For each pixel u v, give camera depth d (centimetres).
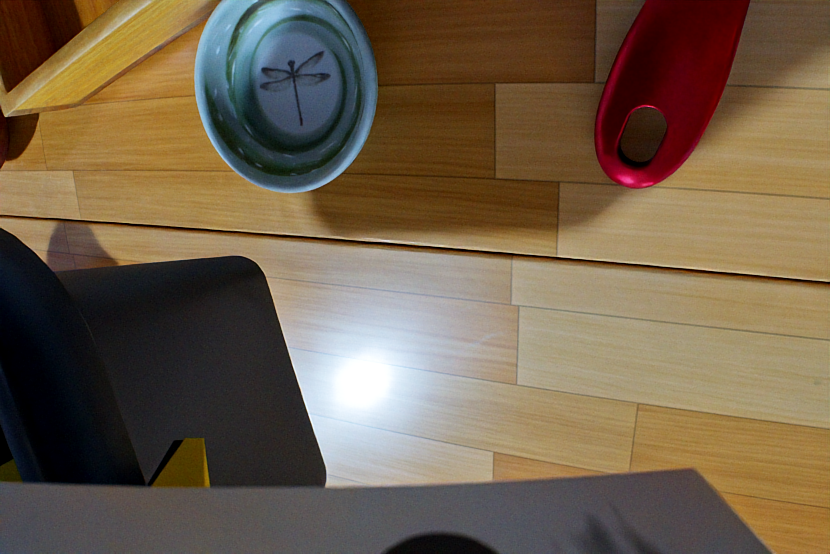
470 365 29.4
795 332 23.1
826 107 20.3
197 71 27.5
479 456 30.9
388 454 33.2
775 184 21.8
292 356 33.7
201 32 29.5
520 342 28.0
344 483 35.3
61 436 7.4
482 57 24.6
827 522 24.8
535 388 28.5
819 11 19.4
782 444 24.6
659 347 25.5
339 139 27.1
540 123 24.6
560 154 24.7
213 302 15.0
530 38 23.7
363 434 33.5
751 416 24.8
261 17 26.7
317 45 26.4
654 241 24.3
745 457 25.4
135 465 8.2
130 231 35.9
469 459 31.2
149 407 10.9
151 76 31.6
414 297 29.5
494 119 25.3
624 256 25.0
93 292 10.6
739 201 22.5
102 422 7.8
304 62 26.9
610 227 24.8
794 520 25.4
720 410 25.3
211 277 15.6
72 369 7.6
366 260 29.9
